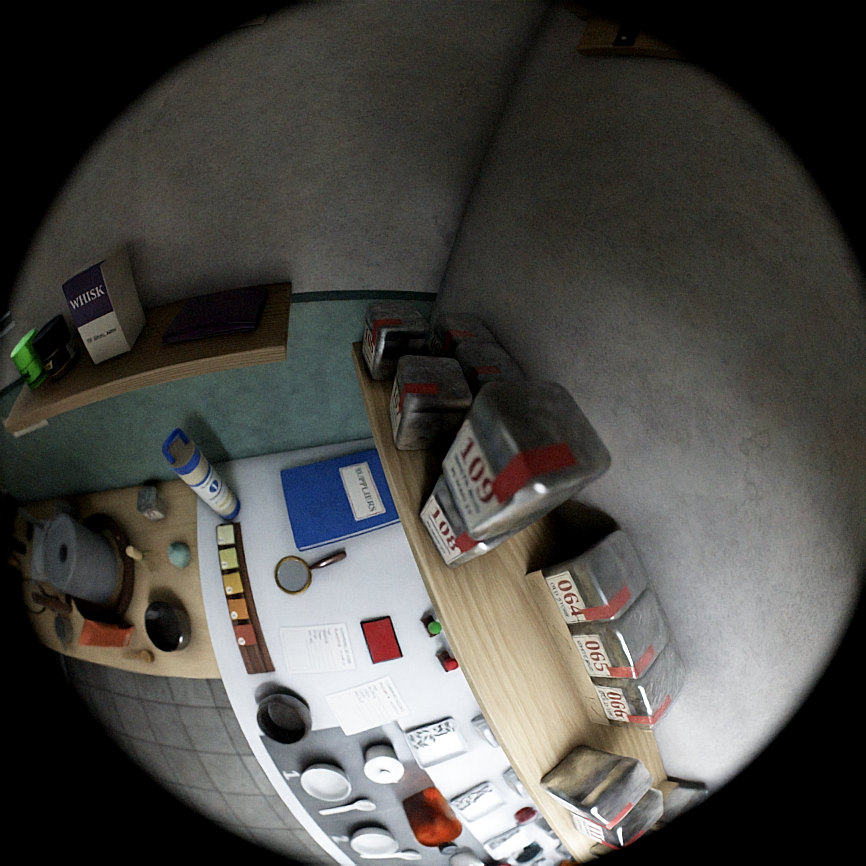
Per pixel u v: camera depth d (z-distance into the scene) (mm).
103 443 306
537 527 269
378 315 288
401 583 541
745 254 73
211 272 256
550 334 262
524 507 116
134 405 316
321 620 440
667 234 122
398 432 262
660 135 75
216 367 223
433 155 249
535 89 136
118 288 127
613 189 143
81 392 119
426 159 252
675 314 140
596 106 101
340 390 571
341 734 283
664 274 138
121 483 414
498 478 122
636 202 132
